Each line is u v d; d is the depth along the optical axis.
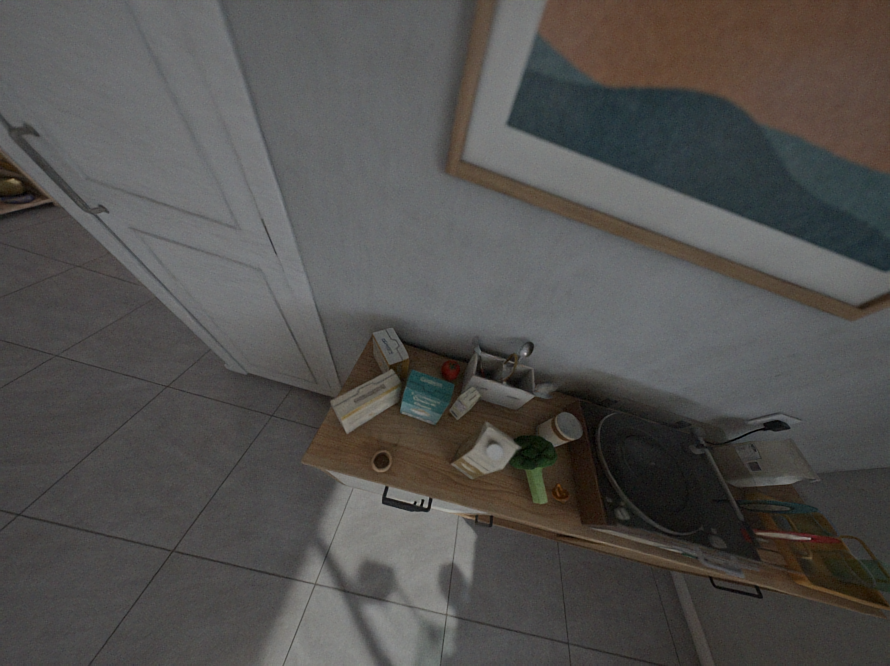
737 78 0.259
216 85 0.356
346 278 0.624
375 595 0.943
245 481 1.061
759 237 0.366
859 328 0.454
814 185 0.311
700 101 0.276
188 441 1.100
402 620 0.920
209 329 1.025
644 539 0.499
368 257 0.557
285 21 0.300
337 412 0.470
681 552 0.540
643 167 0.330
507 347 0.710
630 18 0.244
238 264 0.670
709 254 0.388
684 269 0.435
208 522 0.954
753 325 0.494
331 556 0.981
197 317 0.963
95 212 0.594
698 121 0.288
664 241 0.387
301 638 0.835
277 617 0.850
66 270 1.478
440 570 1.038
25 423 1.002
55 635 0.725
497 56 0.281
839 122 0.268
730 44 0.244
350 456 0.535
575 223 0.412
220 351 1.157
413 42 0.292
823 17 0.224
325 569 0.953
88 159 0.509
